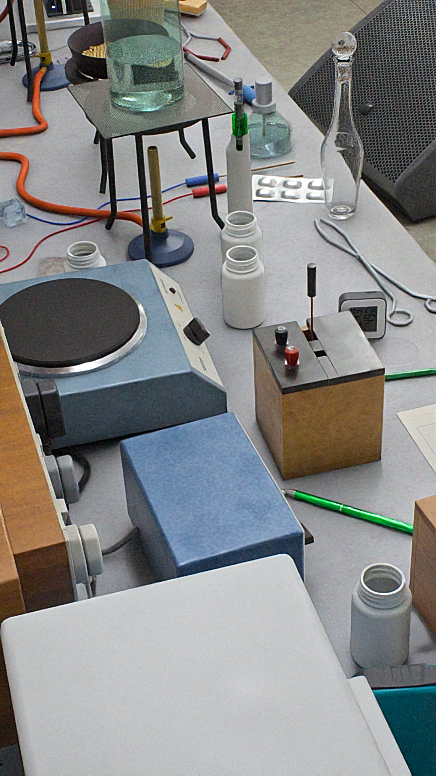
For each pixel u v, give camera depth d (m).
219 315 1.432
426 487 1.186
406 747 0.884
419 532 1.016
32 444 0.958
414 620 1.056
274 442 1.210
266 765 0.710
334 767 0.707
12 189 1.693
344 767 0.706
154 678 0.762
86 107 1.417
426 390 1.304
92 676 0.766
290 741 0.722
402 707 0.856
